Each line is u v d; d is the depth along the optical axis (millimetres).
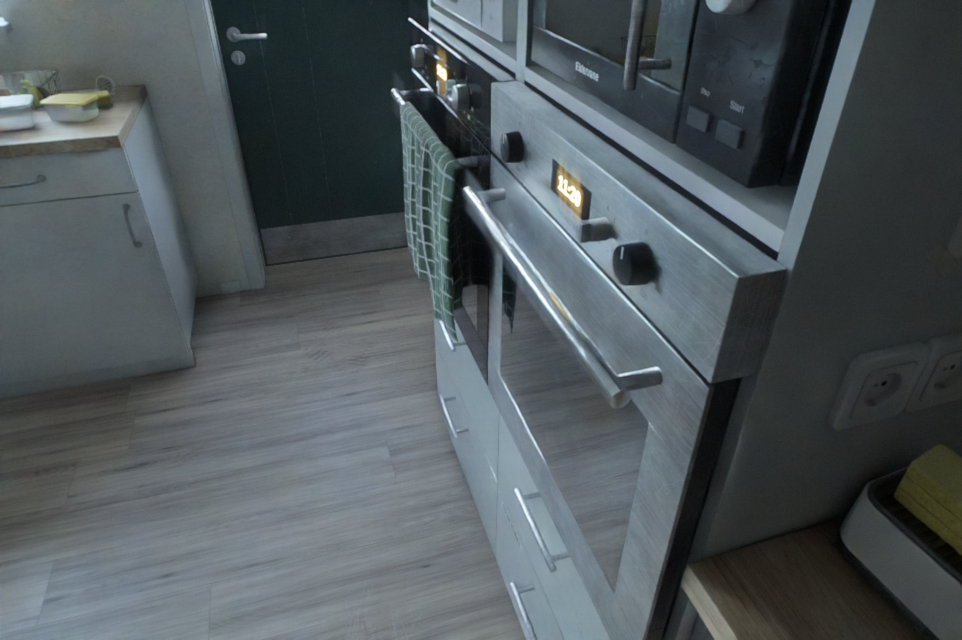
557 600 1130
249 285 2813
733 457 588
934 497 589
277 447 2034
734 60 497
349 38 2574
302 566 1676
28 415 2146
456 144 1190
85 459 1983
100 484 1900
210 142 2458
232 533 1760
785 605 624
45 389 2241
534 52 876
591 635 985
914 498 609
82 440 2051
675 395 580
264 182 2781
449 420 1665
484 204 906
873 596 632
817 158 437
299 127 2702
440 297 1197
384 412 2175
